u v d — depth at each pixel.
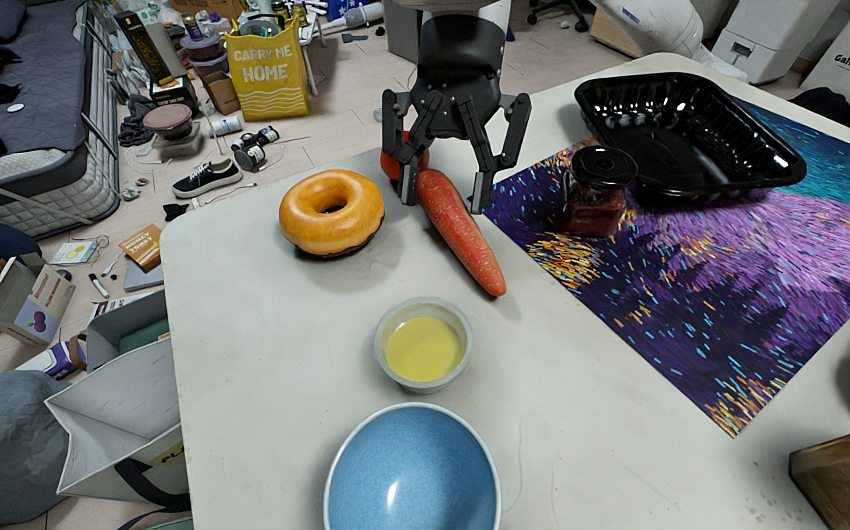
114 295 1.250
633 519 0.228
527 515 0.231
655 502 0.233
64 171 1.319
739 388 0.272
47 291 1.170
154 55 1.789
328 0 2.510
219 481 0.250
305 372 0.294
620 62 2.116
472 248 0.326
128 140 1.778
